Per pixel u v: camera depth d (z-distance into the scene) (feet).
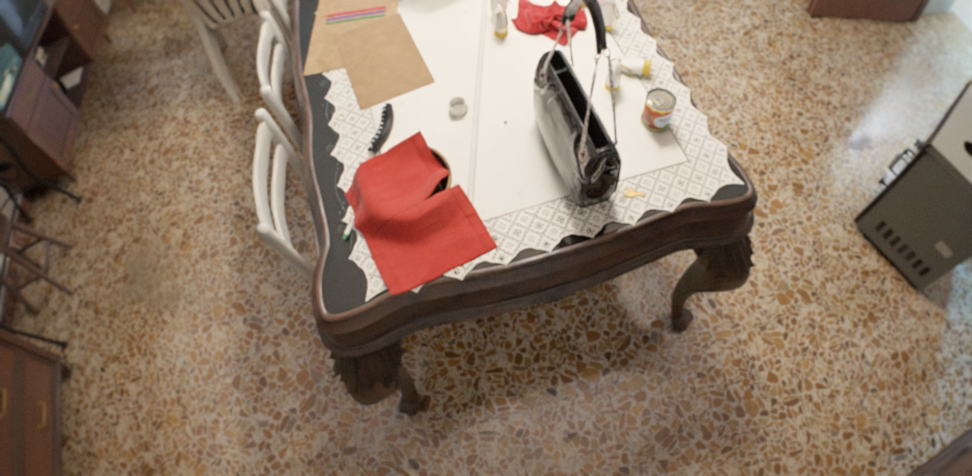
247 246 6.564
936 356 5.763
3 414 3.971
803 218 6.755
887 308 6.111
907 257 6.027
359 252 3.640
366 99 4.301
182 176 7.123
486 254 3.624
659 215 3.768
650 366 5.851
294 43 4.694
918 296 6.176
